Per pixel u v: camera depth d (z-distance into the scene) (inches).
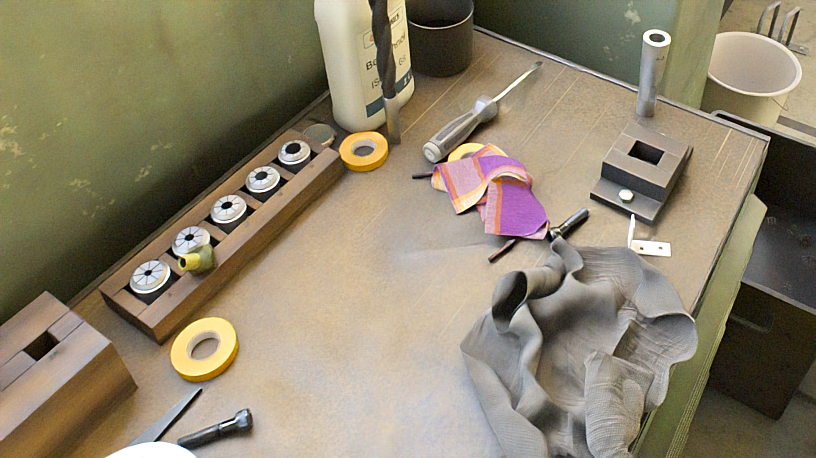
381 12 27.34
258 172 28.54
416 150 31.76
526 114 33.63
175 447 19.94
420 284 26.44
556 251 26.94
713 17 48.86
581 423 21.79
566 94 34.75
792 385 54.23
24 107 23.44
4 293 25.01
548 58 36.94
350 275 26.72
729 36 82.06
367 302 25.85
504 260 27.28
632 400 22.03
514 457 21.15
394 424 22.50
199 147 30.70
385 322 25.23
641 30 41.26
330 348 24.46
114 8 25.08
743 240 31.33
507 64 36.52
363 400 23.08
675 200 29.64
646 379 22.58
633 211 28.68
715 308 28.74
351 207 29.23
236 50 30.72
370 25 29.45
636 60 42.63
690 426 57.73
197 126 30.21
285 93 34.37
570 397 23.10
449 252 27.55
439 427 22.44
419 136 32.44
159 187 29.50
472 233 28.26
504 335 24.10
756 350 54.14
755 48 82.40
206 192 29.65
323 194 29.76
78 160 25.82
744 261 30.76
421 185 30.18
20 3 22.25
